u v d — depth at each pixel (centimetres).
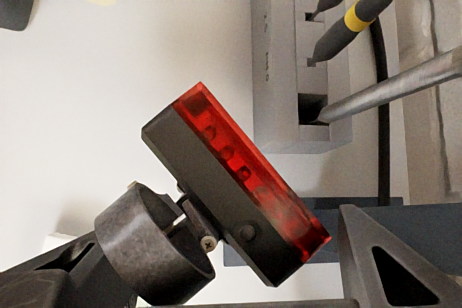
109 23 25.2
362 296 10.1
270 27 22.4
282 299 24.8
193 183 12.8
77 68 24.5
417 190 30.5
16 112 23.5
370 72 28.1
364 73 28.0
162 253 8.4
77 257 10.9
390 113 27.9
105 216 9.1
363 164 27.0
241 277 24.5
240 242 12.9
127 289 11.8
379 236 11.3
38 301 7.8
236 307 7.3
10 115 23.4
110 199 23.7
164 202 10.9
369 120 27.5
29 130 23.5
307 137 21.7
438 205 14.4
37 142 23.4
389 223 17.2
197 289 9.1
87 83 24.4
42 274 8.3
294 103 21.8
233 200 12.9
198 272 8.7
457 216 13.4
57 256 10.4
